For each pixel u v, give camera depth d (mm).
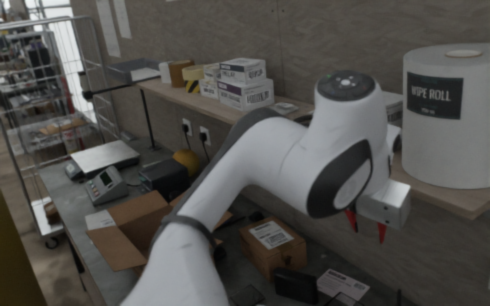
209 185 509
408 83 747
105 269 1508
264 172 511
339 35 1131
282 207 1652
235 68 1316
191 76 1599
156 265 434
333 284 1297
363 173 494
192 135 2187
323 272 1356
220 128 1902
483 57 697
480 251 967
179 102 1557
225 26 1604
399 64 999
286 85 1394
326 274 1345
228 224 1681
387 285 1271
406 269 1184
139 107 2834
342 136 474
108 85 3233
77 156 2459
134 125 3068
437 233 1055
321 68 1228
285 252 1332
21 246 1833
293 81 1356
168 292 401
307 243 1511
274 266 1327
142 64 2246
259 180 527
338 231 1395
